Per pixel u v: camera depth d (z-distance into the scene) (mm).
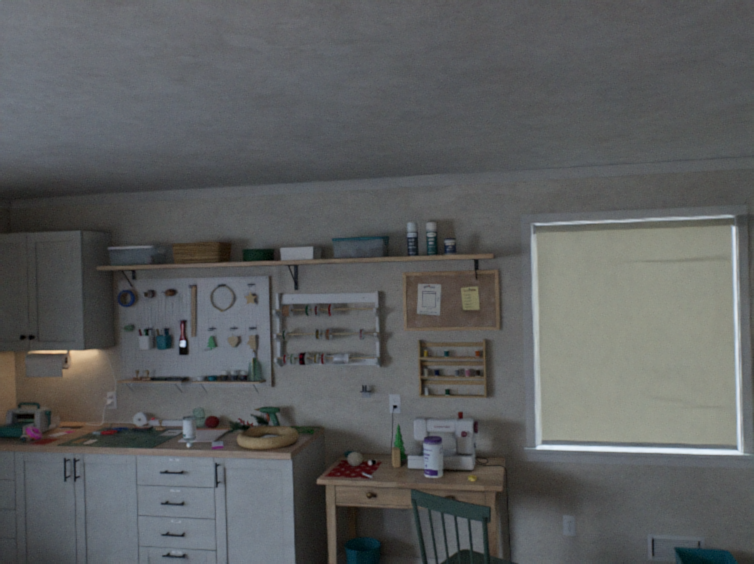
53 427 4210
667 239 3726
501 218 3935
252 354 4217
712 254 3680
